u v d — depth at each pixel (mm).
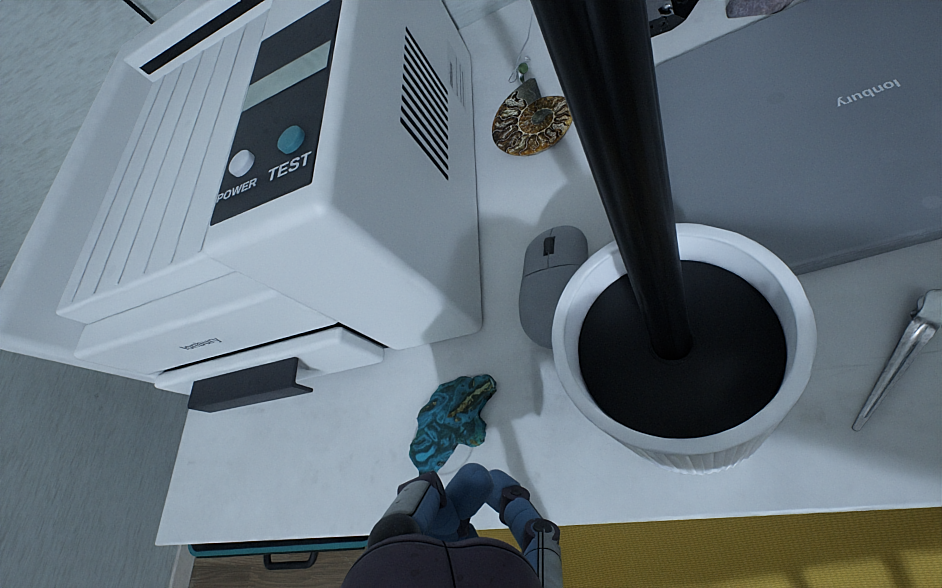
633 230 111
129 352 376
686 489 279
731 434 167
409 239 295
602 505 296
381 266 272
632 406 209
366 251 258
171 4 557
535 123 441
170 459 1408
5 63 614
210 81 432
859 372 265
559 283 331
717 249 205
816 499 251
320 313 331
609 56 68
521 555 149
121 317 370
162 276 331
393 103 318
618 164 89
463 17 590
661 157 93
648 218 106
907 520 391
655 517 281
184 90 452
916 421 246
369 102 287
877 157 286
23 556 1065
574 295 218
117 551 1232
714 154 335
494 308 393
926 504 232
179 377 417
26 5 550
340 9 295
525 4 547
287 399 457
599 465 306
